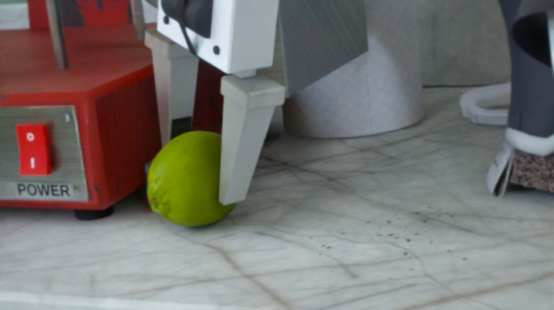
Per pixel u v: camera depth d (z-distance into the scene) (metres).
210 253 0.764
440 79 1.158
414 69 1.025
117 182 0.846
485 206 0.794
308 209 0.831
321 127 1.014
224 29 0.733
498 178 0.803
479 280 0.669
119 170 0.848
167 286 0.714
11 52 1.031
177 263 0.752
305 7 0.853
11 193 0.860
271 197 0.868
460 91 1.136
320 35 0.879
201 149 0.793
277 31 0.818
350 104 1.001
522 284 0.657
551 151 0.774
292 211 0.830
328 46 0.893
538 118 0.777
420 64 1.046
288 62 0.827
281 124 1.086
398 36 1.002
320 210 0.825
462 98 1.050
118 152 0.847
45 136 0.829
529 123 0.782
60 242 0.820
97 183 0.831
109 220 0.857
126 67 0.894
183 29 0.754
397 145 0.970
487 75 1.138
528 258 0.694
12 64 0.967
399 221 0.784
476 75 1.142
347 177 0.897
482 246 0.721
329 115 1.008
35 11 1.158
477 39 1.132
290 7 0.829
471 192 0.827
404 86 1.015
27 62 0.969
